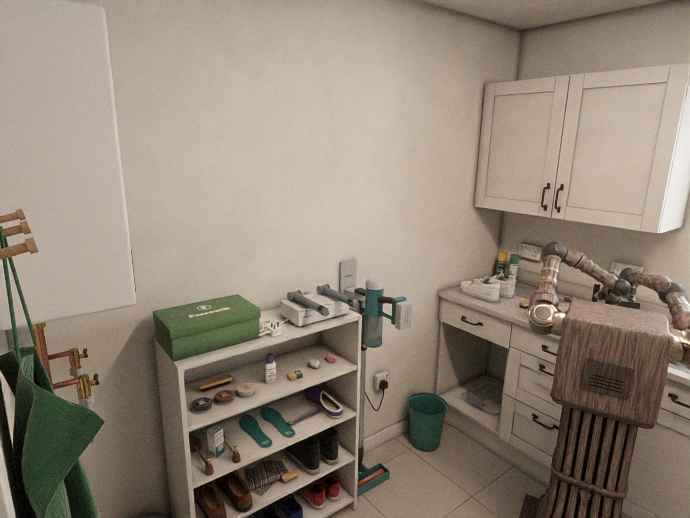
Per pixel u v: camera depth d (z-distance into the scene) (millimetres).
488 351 3196
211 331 1590
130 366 1697
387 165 2274
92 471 1693
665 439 1867
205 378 1885
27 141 966
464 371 3064
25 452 722
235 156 1775
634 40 2247
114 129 1062
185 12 1556
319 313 1868
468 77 2503
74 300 1086
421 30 2223
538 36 2627
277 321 1866
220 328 1610
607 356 1533
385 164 2264
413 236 2502
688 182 2110
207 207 1750
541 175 2403
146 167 1585
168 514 1929
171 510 1907
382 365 2572
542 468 2398
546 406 2277
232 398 1713
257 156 1832
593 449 1636
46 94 969
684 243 2199
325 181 2063
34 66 946
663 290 1757
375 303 2077
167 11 1522
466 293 2673
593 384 1574
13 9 907
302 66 1870
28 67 941
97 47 1007
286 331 1785
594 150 2172
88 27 989
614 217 2136
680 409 1801
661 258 2286
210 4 1600
